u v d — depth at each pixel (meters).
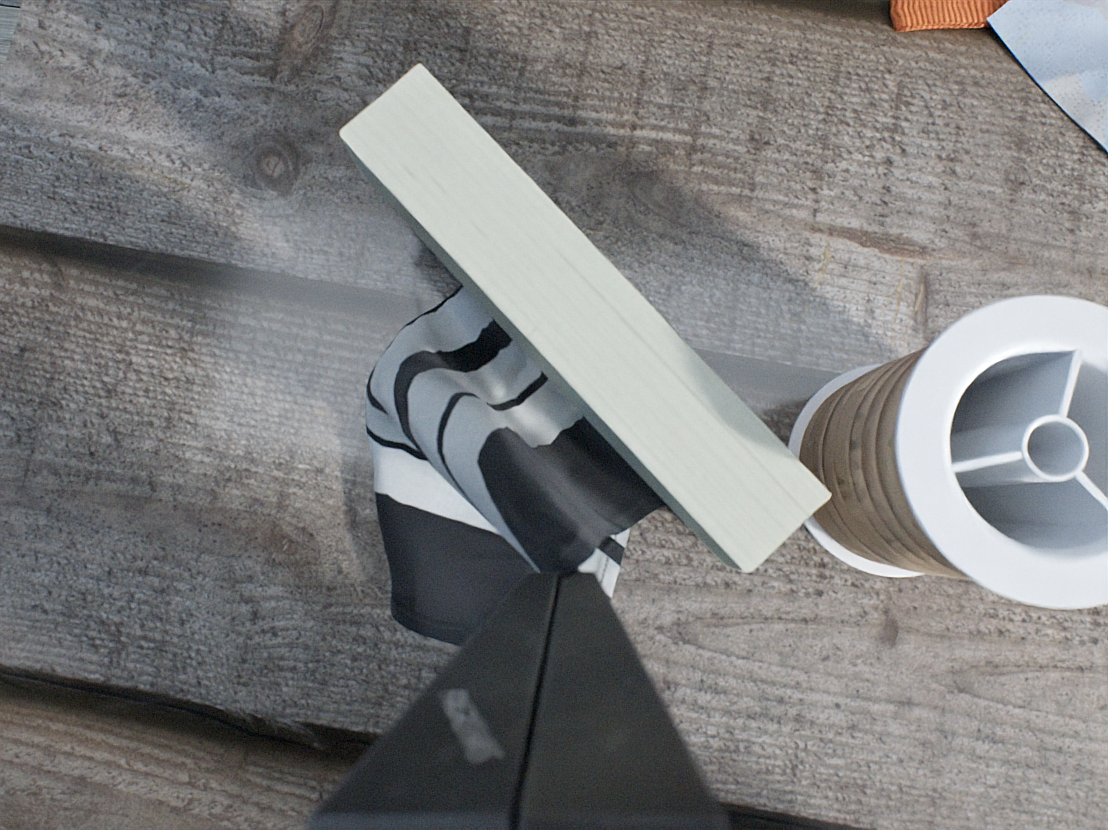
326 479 0.298
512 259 0.234
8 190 0.313
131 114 0.316
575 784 0.082
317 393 0.302
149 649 0.291
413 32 0.320
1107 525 0.204
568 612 0.142
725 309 0.305
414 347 0.273
